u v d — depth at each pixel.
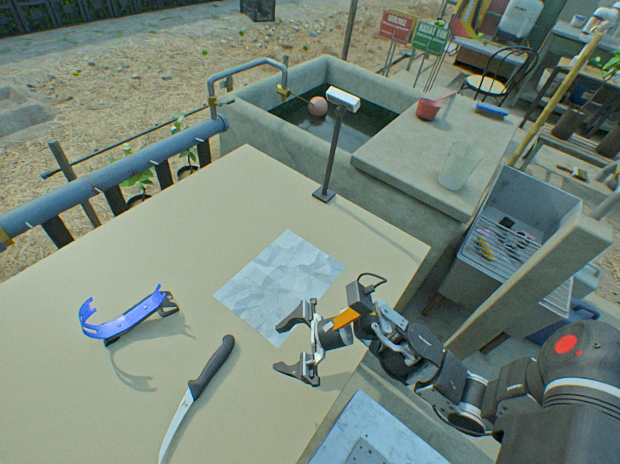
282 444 0.594
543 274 0.970
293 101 1.992
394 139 1.400
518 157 2.801
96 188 1.076
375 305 0.557
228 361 0.683
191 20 4.503
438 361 0.511
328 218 1.010
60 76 3.013
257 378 0.667
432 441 1.336
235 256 0.869
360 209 1.056
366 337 0.557
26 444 0.543
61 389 0.607
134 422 0.587
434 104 1.571
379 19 5.742
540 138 2.594
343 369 0.701
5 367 0.618
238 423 0.608
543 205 1.836
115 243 0.849
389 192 1.281
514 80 4.230
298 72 1.912
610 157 2.505
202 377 0.636
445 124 1.557
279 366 0.579
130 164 1.162
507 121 1.673
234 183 1.067
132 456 0.553
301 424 0.620
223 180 1.070
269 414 0.625
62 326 0.687
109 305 0.733
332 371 0.696
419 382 0.554
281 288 0.819
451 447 1.329
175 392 0.630
